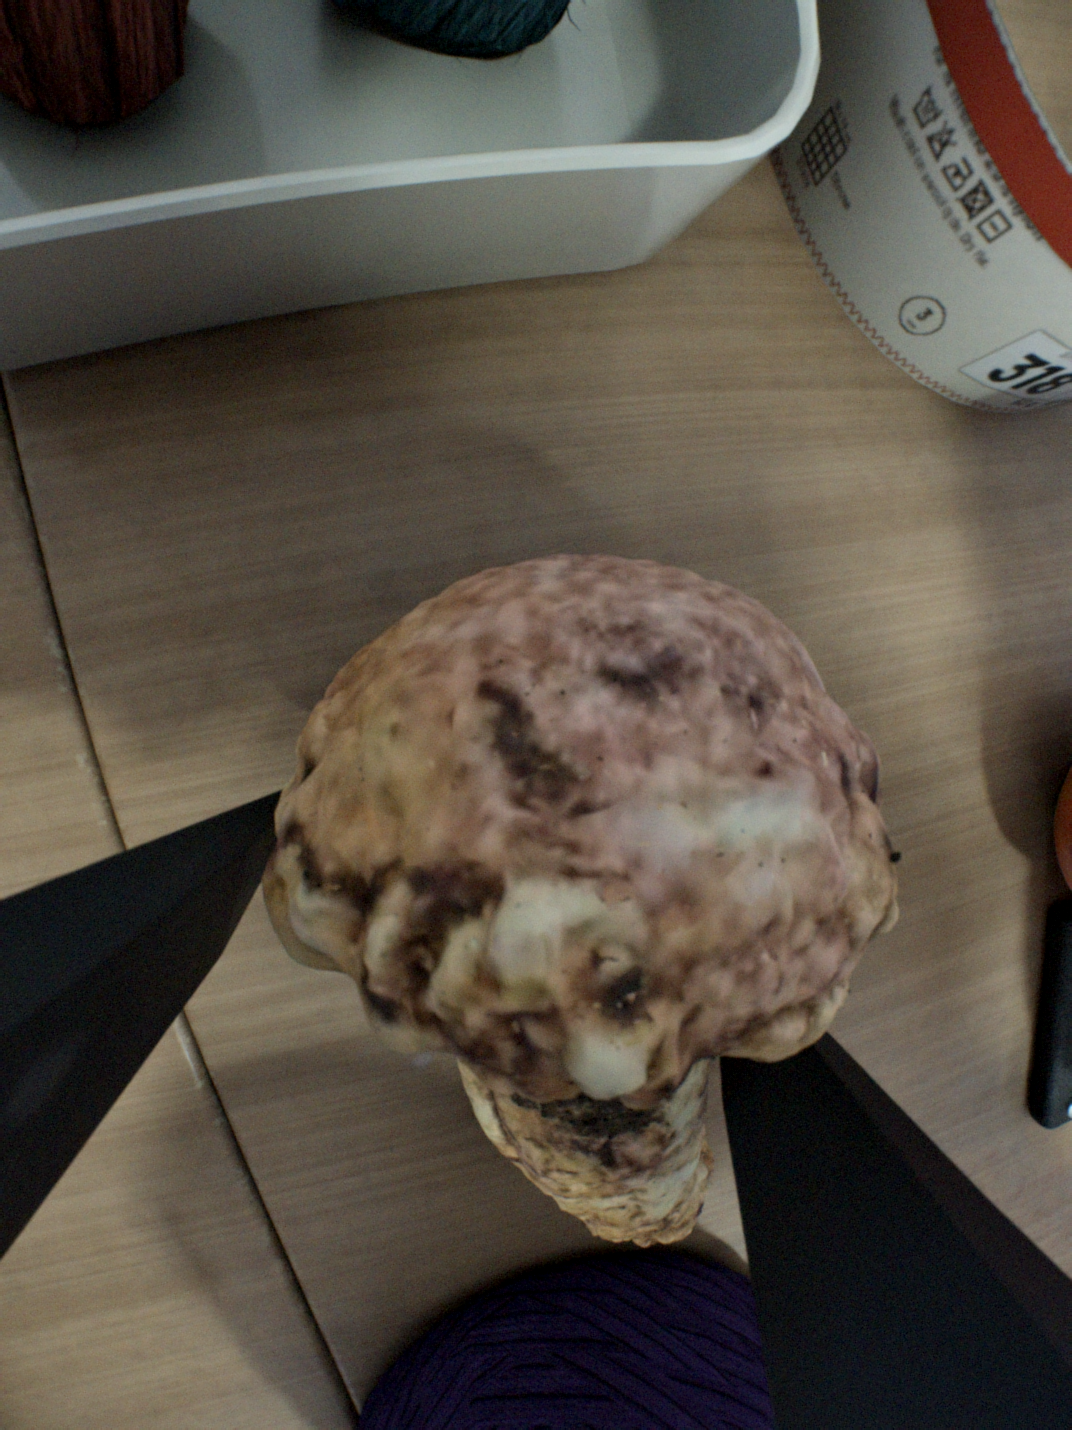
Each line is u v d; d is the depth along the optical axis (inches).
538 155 2.24
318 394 3.45
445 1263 4.64
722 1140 5.00
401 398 3.55
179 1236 4.12
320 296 3.03
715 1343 4.22
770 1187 2.40
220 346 3.29
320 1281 4.43
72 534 3.29
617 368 3.78
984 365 3.79
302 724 3.74
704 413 3.94
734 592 2.07
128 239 2.11
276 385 3.40
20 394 3.11
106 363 3.18
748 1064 2.81
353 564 3.66
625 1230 3.47
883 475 4.28
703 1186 3.83
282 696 3.69
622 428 3.85
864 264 3.63
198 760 3.64
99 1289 4.06
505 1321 4.33
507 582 2.06
